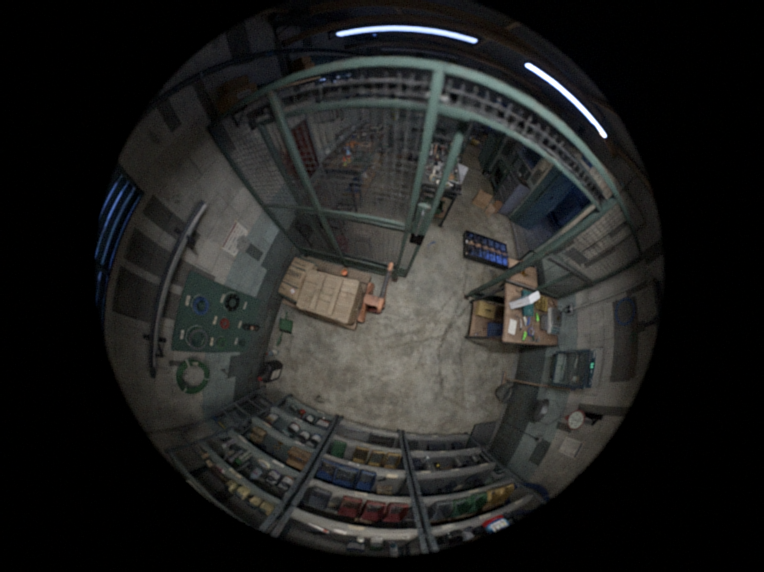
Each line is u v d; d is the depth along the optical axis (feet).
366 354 6.355
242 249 3.995
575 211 6.460
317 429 3.666
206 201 2.208
